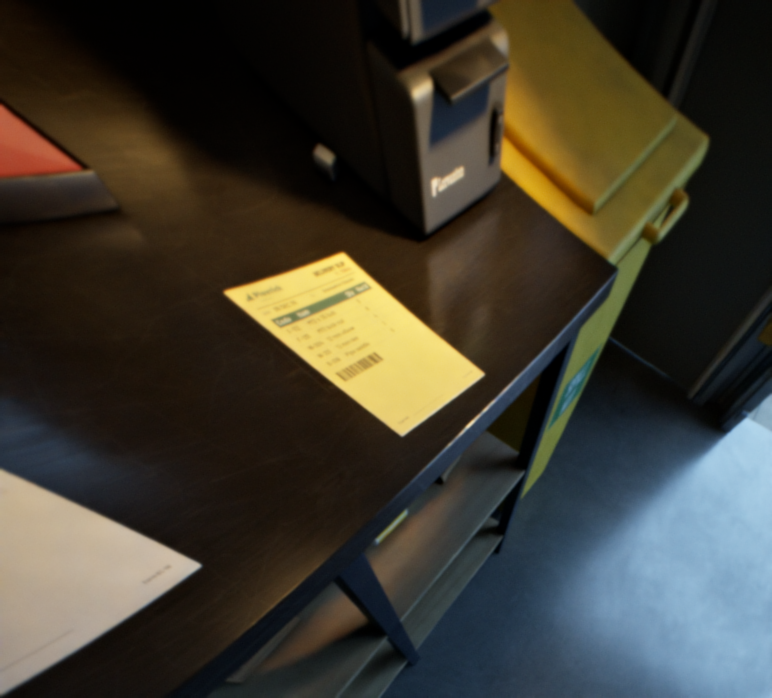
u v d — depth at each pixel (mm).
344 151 416
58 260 305
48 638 216
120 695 212
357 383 333
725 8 1348
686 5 1339
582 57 693
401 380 348
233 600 241
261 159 400
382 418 326
